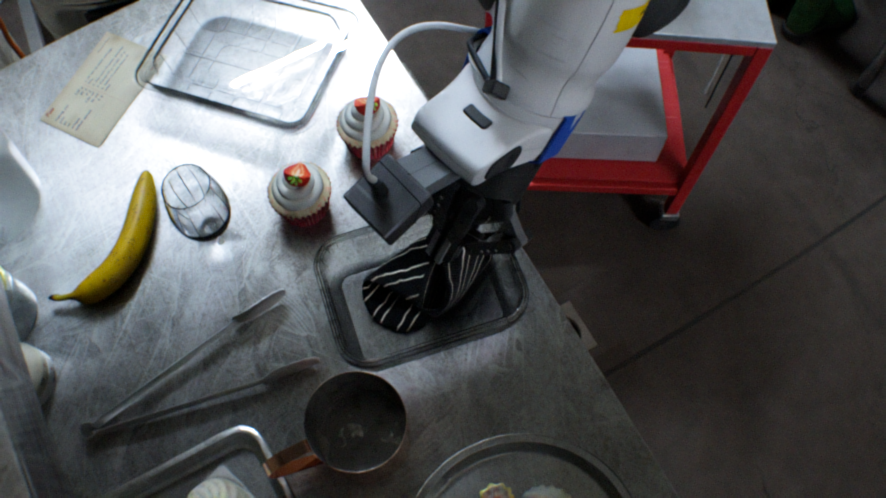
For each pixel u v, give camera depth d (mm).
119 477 723
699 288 1694
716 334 1649
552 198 1790
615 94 1523
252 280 807
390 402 752
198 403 740
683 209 1774
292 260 815
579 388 755
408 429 679
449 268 717
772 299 1679
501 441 719
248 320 786
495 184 579
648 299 1686
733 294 1687
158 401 754
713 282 1699
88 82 917
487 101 522
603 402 748
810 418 1564
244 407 752
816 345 1631
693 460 1539
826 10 1872
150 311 794
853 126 1866
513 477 719
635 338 1650
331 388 696
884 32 2000
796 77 1929
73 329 786
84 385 761
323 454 731
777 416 1569
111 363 771
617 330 1658
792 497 1496
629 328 1660
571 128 539
